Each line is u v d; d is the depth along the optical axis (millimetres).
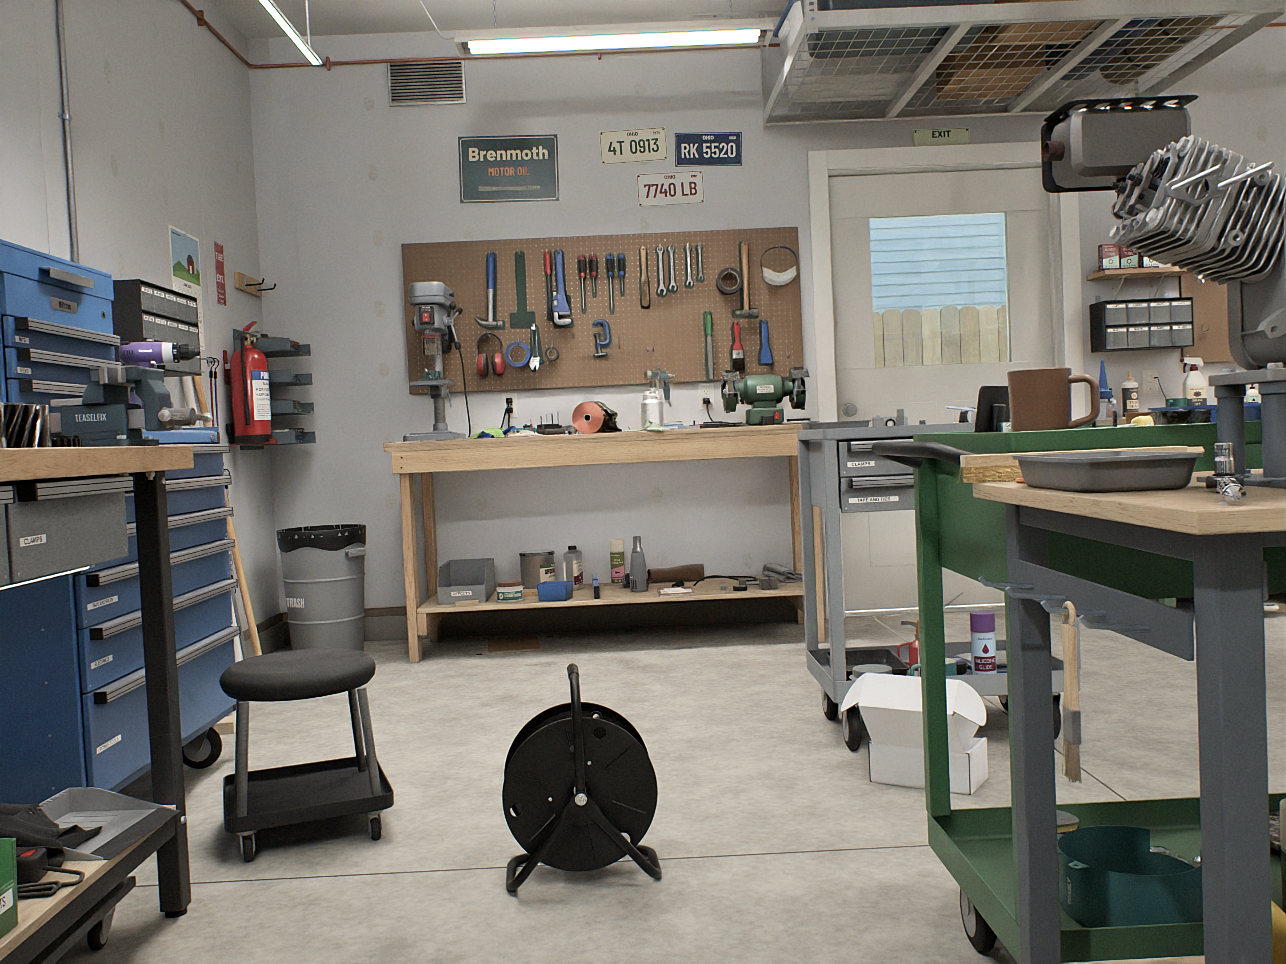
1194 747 2926
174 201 4132
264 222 5076
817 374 5126
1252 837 890
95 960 1971
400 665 4528
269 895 2226
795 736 3207
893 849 2317
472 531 5141
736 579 4879
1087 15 3849
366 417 5115
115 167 3654
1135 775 2721
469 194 5083
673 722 3427
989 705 3457
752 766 2938
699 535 5158
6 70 3020
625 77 5078
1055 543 1448
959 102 5106
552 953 1917
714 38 4307
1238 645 884
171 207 4101
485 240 5069
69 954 2000
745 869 2247
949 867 1805
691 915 2043
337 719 3664
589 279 5083
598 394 5128
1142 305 4994
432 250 5067
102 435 1982
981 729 3191
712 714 3503
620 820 2212
